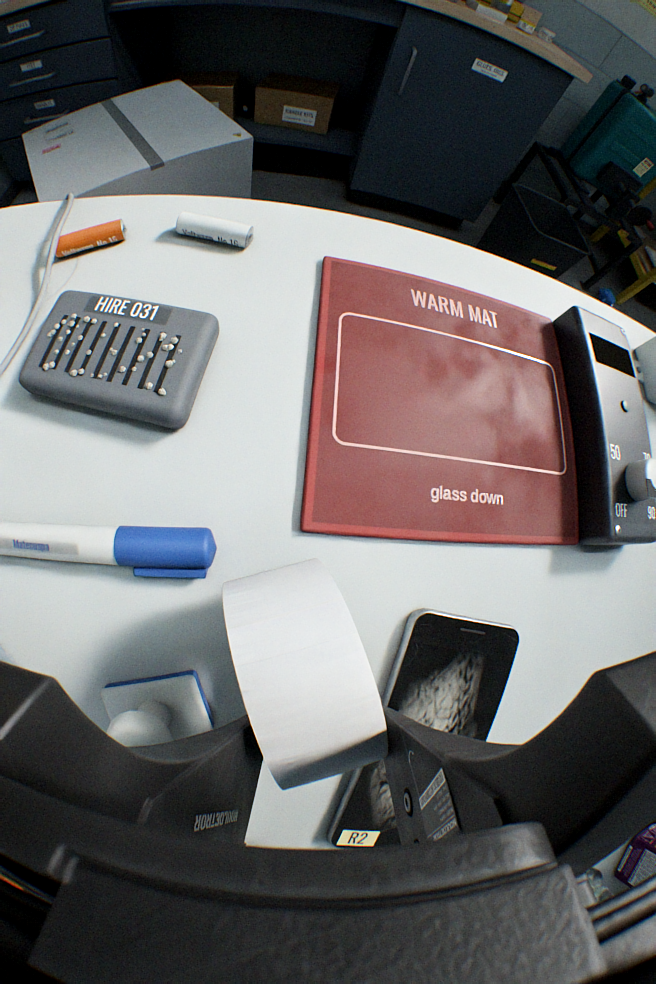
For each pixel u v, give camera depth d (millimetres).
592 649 180
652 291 1605
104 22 469
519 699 167
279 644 92
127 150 599
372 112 844
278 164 1306
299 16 763
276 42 889
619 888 126
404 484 180
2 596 145
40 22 396
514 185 933
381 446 183
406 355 197
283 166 1306
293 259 208
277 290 201
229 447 177
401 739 80
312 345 195
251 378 187
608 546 197
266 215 214
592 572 191
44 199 543
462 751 53
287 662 89
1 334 173
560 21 515
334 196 1292
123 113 638
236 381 185
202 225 191
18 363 171
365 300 201
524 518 186
